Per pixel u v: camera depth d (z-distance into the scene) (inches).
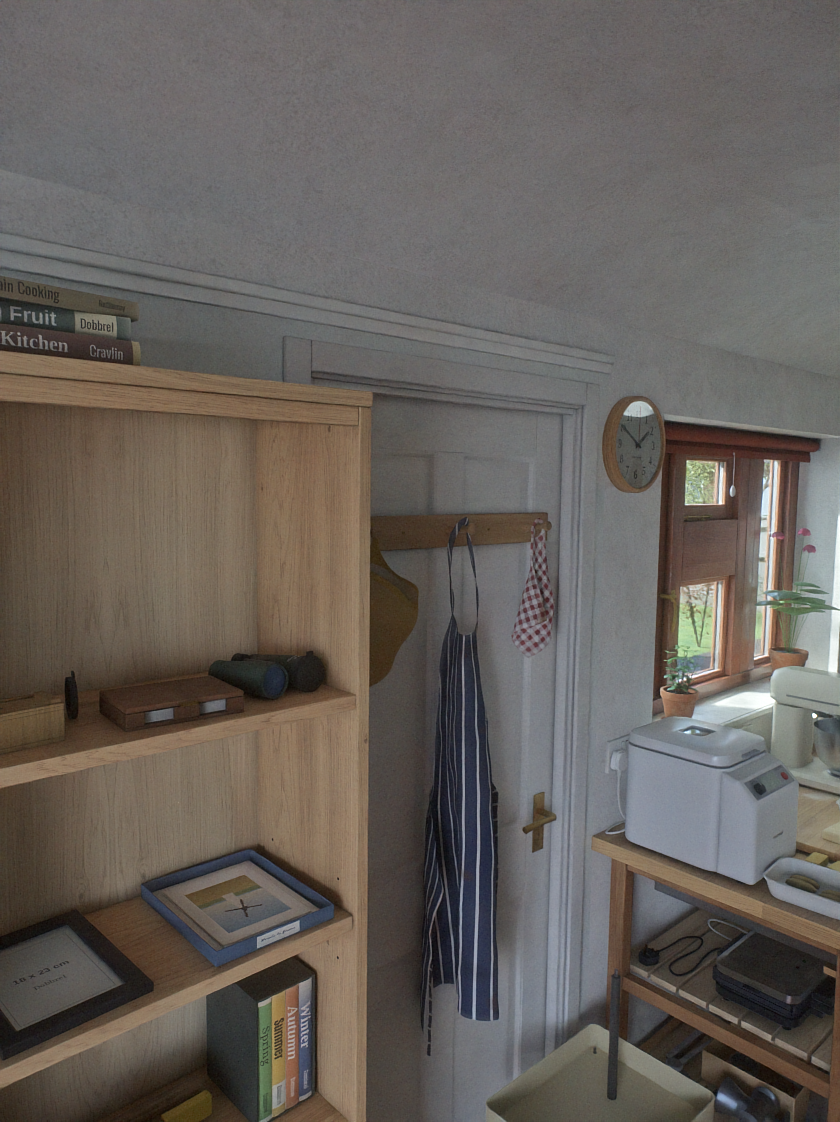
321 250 56.87
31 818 45.90
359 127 47.10
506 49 42.15
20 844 45.61
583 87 46.09
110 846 49.16
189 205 49.34
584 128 50.70
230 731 41.80
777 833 76.44
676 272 74.88
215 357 52.05
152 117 42.74
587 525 79.60
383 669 61.45
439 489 68.86
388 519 64.33
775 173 58.49
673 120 50.21
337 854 49.51
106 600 47.83
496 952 68.00
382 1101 70.09
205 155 46.19
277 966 52.10
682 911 99.75
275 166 48.51
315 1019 52.26
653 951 88.02
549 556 79.59
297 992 50.66
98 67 39.08
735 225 67.95
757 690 119.76
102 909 48.85
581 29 40.38
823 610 128.73
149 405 37.50
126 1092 51.10
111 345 37.54
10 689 44.62
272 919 47.19
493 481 73.54
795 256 76.56
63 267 45.05
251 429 53.47
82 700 45.24
